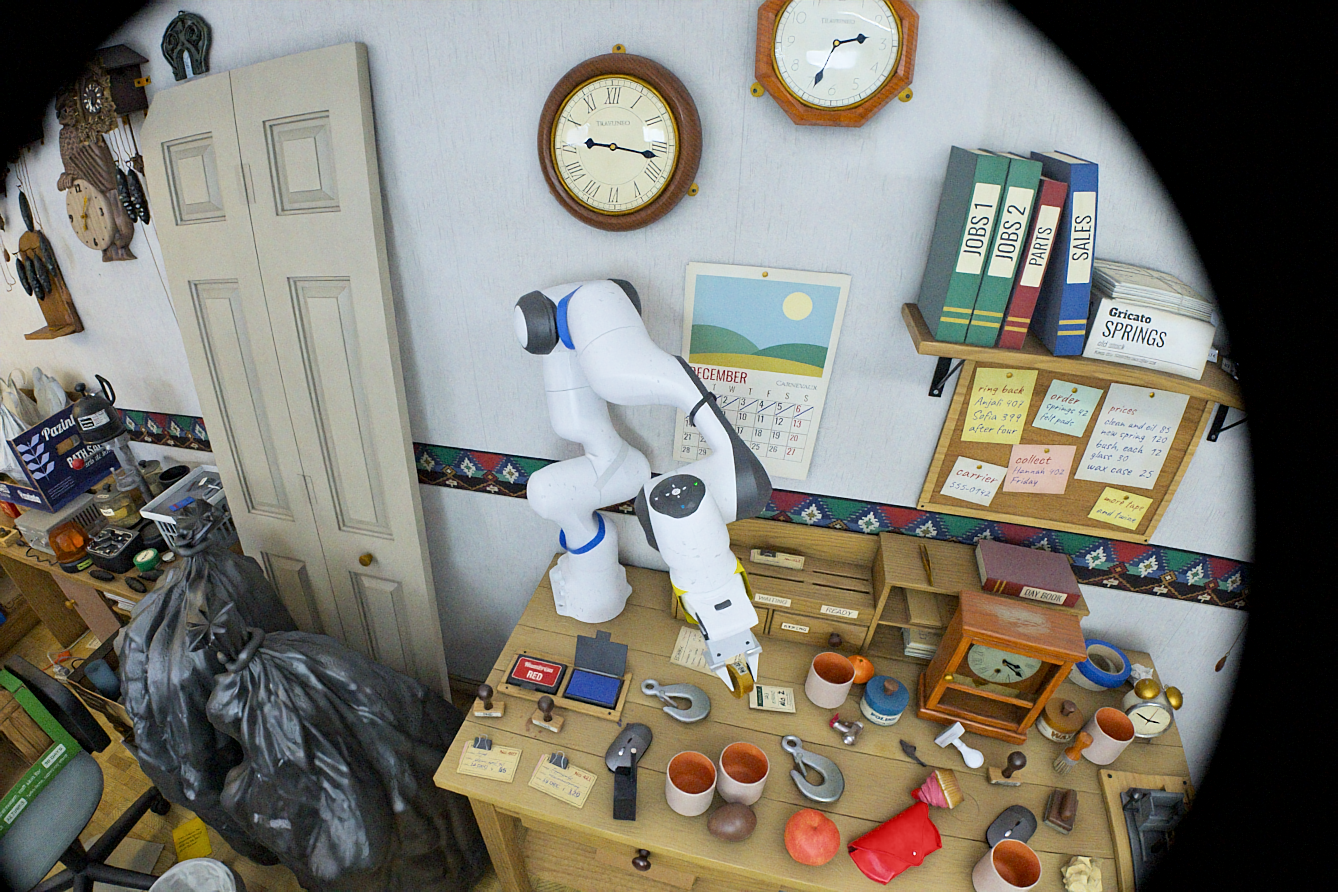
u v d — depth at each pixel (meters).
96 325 1.571
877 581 1.145
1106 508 0.986
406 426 1.267
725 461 0.768
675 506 0.681
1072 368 0.729
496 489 1.457
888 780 0.972
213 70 1.023
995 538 1.113
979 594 0.957
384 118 1.001
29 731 1.245
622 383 0.821
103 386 1.490
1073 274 0.670
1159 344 0.682
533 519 1.478
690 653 1.224
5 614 2.314
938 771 0.922
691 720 1.078
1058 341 0.723
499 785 1.012
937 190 0.813
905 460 1.084
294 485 1.435
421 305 1.214
